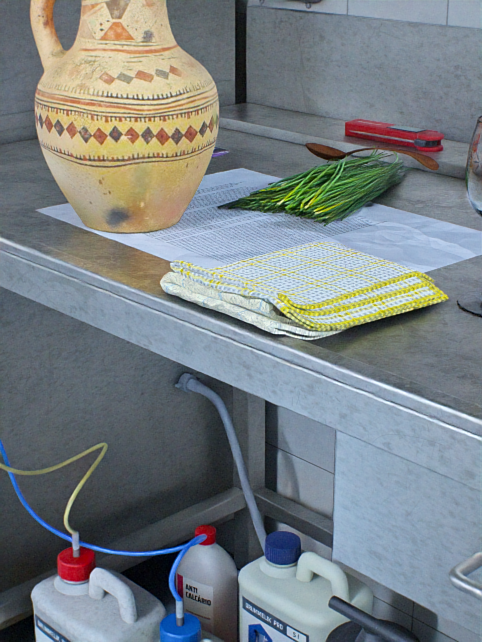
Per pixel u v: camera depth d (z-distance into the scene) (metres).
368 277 0.980
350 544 0.918
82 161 1.130
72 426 1.811
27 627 2.025
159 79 1.115
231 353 0.920
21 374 1.718
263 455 2.029
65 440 1.809
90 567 1.653
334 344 0.906
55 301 1.090
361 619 1.241
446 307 0.984
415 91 1.630
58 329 1.744
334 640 1.254
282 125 1.707
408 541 0.870
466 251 1.129
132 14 1.121
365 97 1.698
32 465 1.776
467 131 1.582
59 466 1.669
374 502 0.887
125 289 1.004
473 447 0.762
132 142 1.113
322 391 0.854
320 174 1.285
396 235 1.181
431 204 1.293
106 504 1.904
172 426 1.963
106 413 1.853
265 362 0.893
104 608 1.620
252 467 2.017
